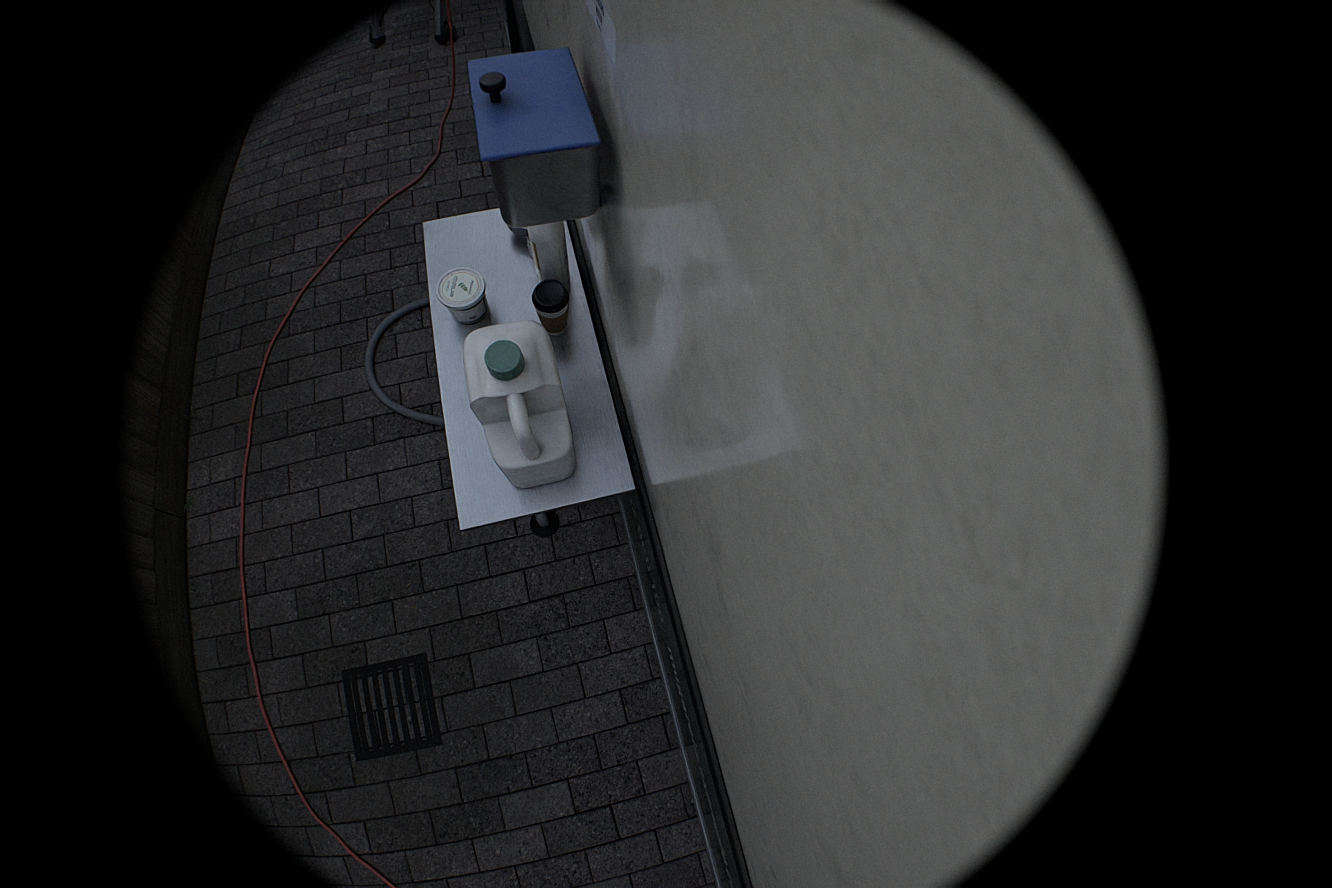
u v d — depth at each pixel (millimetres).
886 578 183
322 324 1548
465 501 791
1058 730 107
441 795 1162
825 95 147
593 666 1298
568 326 908
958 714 151
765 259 222
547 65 477
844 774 254
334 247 1650
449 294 832
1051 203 85
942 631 154
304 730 1174
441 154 1827
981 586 133
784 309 216
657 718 1270
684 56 247
